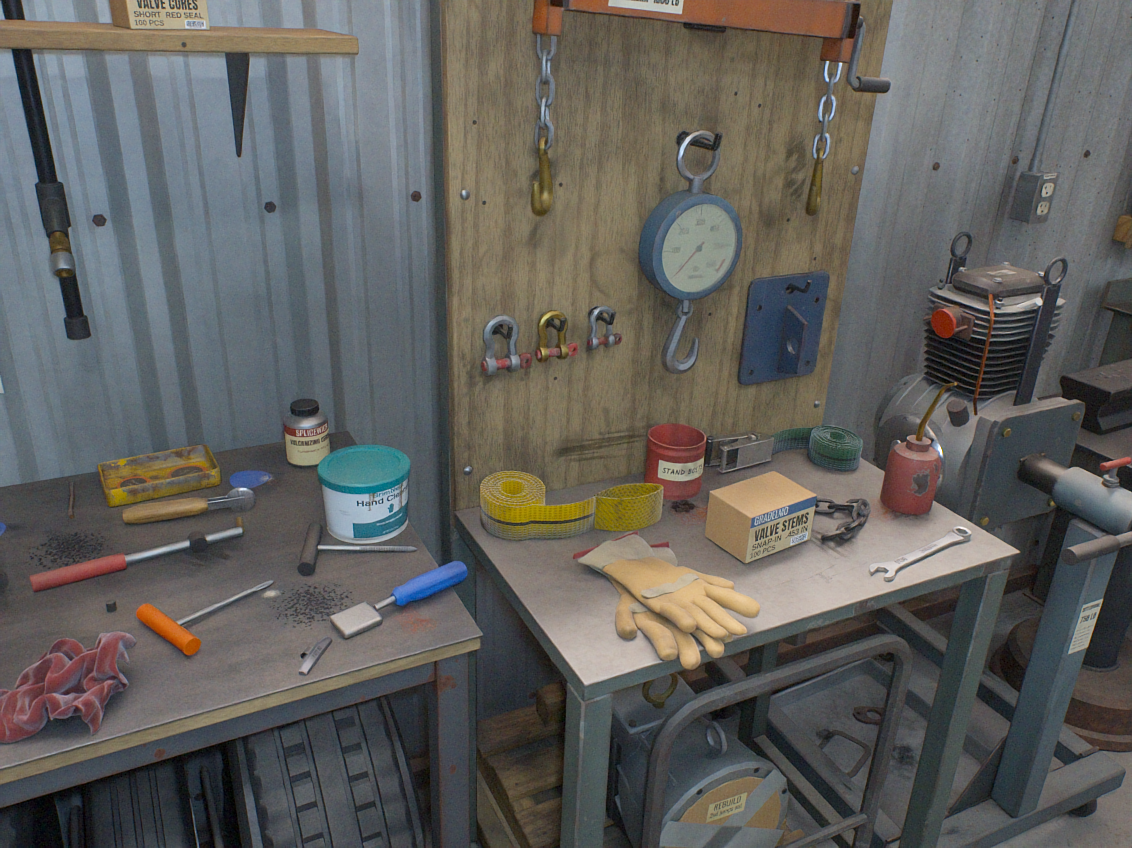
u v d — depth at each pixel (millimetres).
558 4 1045
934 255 2061
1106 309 2342
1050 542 2611
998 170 2070
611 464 1414
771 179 1342
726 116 1268
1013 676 2273
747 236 1362
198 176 1353
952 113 1946
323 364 1518
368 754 1199
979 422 1592
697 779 1391
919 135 1930
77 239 1317
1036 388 2411
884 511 1359
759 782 1439
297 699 993
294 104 1348
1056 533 2589
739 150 1298
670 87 1214
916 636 2276
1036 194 2033
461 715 1119
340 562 1193
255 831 1138
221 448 1526
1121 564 2104
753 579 1188
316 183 1405
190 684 979
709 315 1387
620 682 1029
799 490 1257
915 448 1331
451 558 1374
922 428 1327
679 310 1304
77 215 1304
